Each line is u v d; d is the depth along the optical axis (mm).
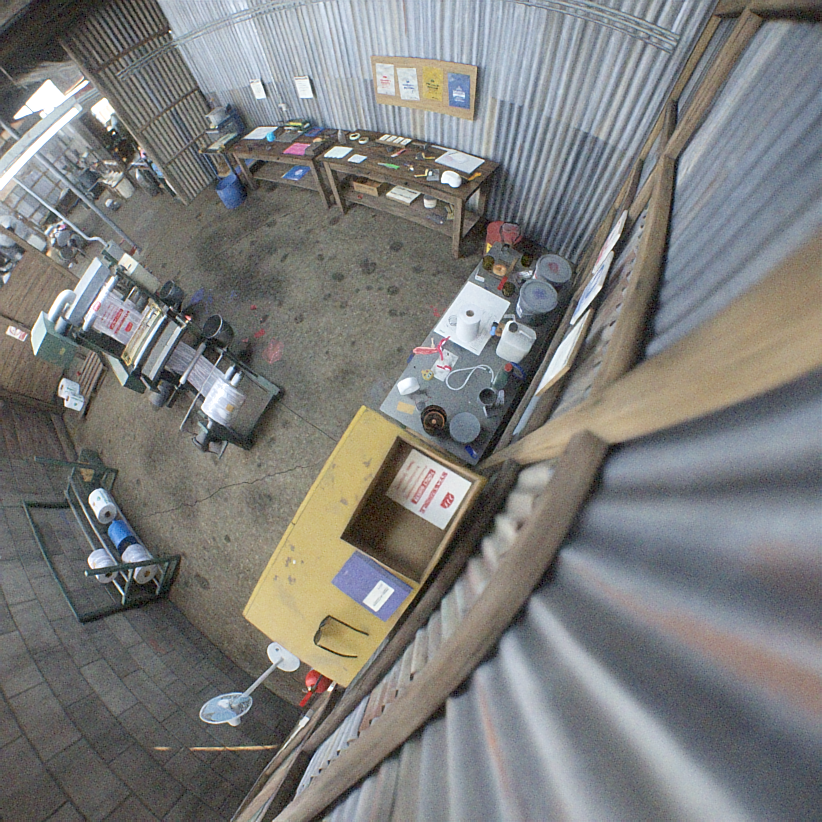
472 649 380
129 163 4391
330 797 280
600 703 158
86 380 2599
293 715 1808
